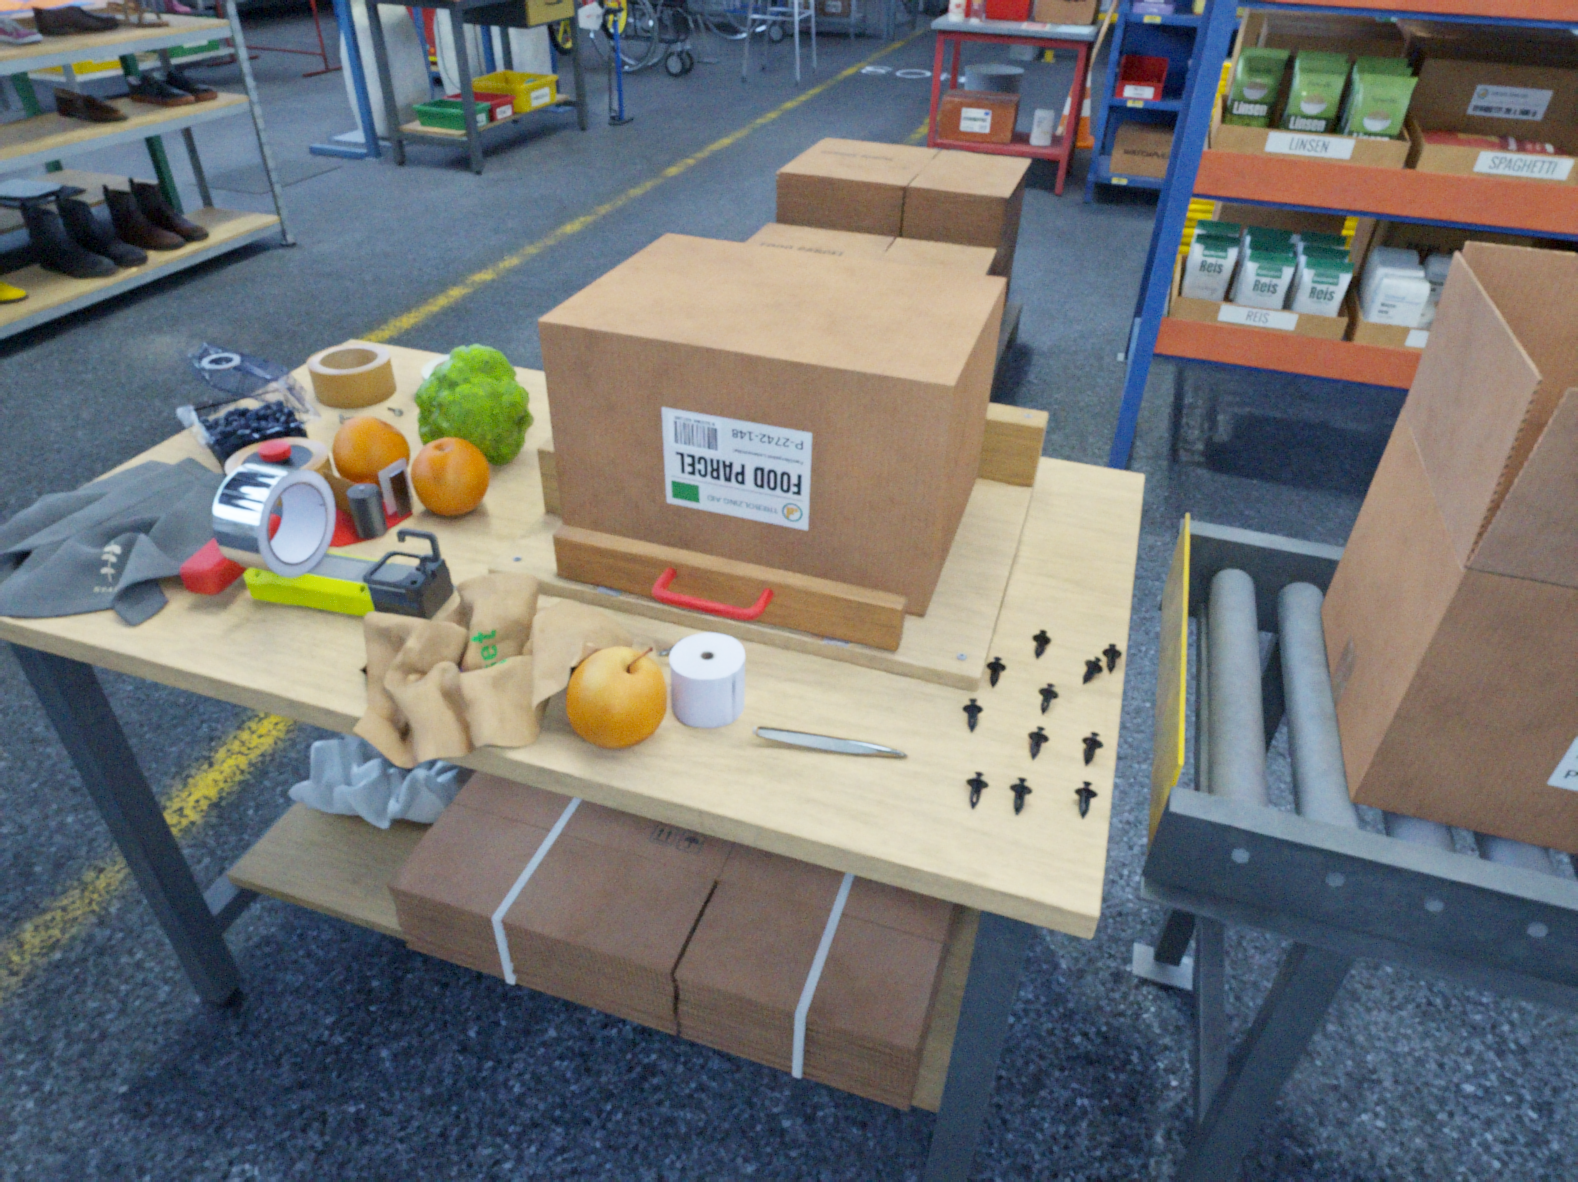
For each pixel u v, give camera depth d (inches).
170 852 53.10
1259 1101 39.53
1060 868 31.36
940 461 36.25
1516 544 28.44
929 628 39.79
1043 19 205.91
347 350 56.83
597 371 38.59
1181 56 206.40
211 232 161.35
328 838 60.86
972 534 45.46
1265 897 35.06
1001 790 33.93
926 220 120.67
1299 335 95.20
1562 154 89.22
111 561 41.33
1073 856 31.76
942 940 50.20
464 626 39.49
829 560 40.13
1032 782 34.27
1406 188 86.18
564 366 38.93
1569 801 32.43
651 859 53.72
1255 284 94.73
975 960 35.95
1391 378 94.83
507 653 37.61
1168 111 212.41
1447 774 33.25
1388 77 83.96
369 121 214.36
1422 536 33.49
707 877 52.87
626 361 37.96
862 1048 46.85
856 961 49.11
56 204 144.88
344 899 57.40
